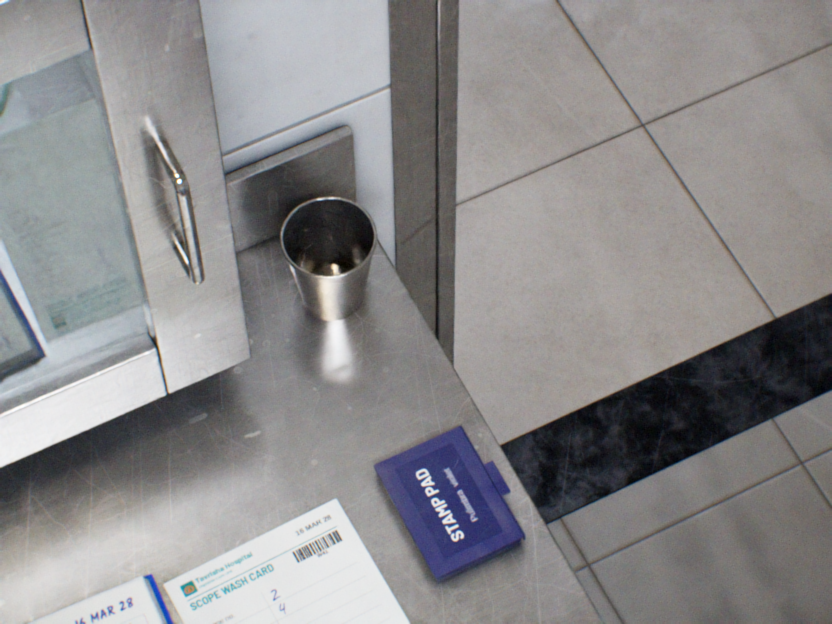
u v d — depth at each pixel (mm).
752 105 2953
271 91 1663
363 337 1753
